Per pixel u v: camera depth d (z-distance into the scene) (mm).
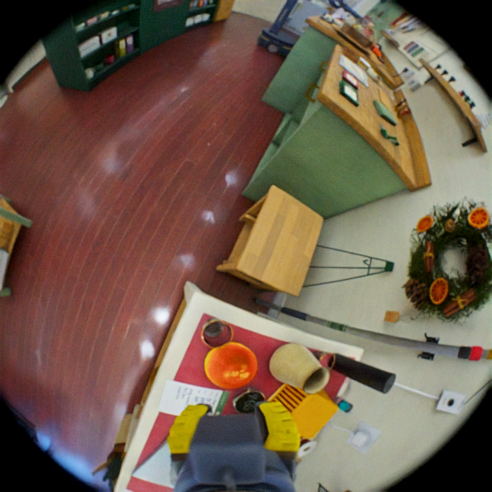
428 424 134
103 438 630
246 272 669
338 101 412
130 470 191
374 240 654
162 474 208
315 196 902
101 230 927
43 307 721
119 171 996
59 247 821
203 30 1420
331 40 644
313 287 897
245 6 1633
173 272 1027
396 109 595
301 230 759
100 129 971
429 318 315
